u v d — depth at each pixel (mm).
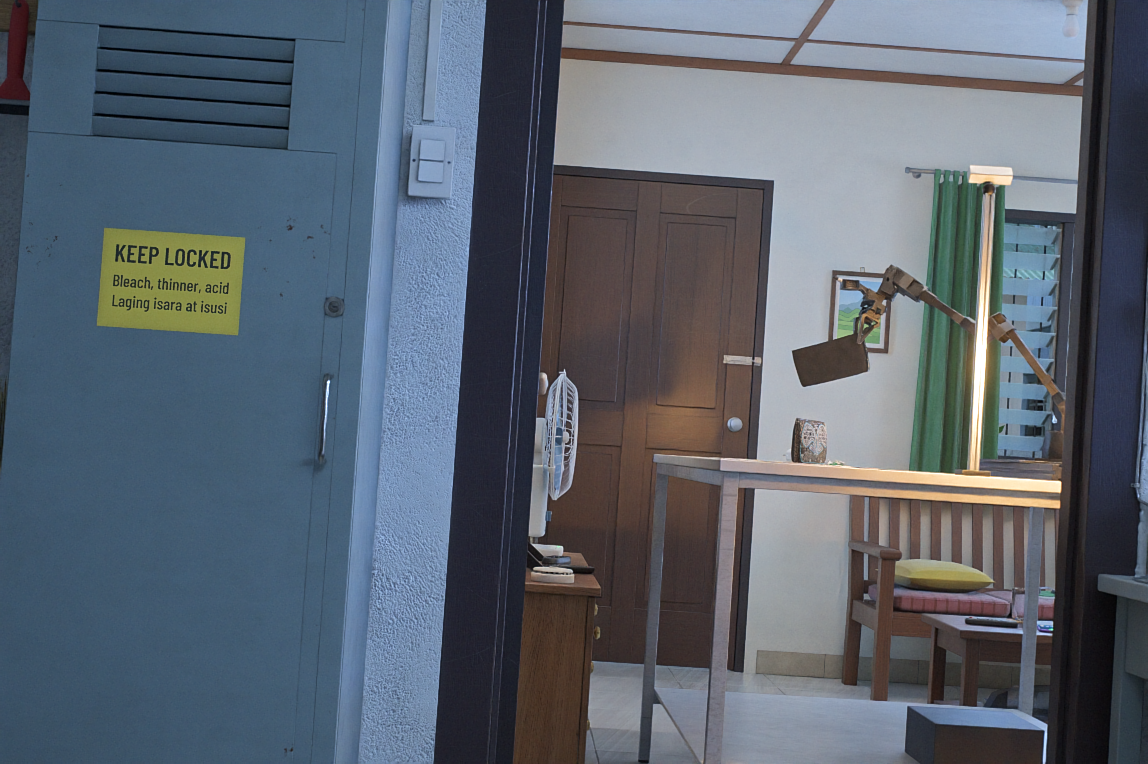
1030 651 4880
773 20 6398
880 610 6277
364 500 2521
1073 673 2806
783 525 7029
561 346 7033
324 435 2317
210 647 2337
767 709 4574
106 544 2337
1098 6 2882
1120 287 2808
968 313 7006
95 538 2337
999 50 6622
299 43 2371
